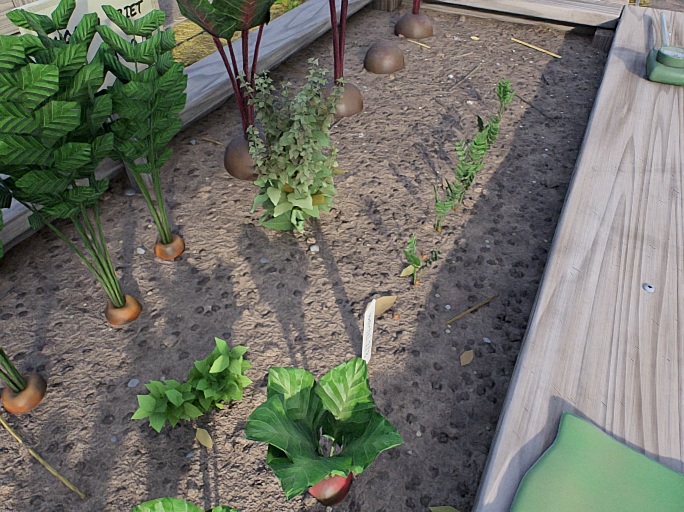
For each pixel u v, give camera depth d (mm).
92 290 444
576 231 428
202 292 439
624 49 730
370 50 779
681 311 363
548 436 292
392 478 321
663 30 751
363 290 443
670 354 335
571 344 340
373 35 895
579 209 450
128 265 465
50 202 324
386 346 396
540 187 557
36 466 323
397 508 307
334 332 408
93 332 409
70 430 342
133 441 337
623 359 332
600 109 592
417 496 313
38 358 390
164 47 362
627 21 819
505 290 445
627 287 380
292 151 432
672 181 484
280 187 451
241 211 523
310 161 432
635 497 263
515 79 768
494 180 570
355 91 674
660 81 641
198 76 651
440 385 371
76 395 364
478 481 318
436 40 879
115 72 392
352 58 820
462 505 308
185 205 532
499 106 692
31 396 354
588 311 362
